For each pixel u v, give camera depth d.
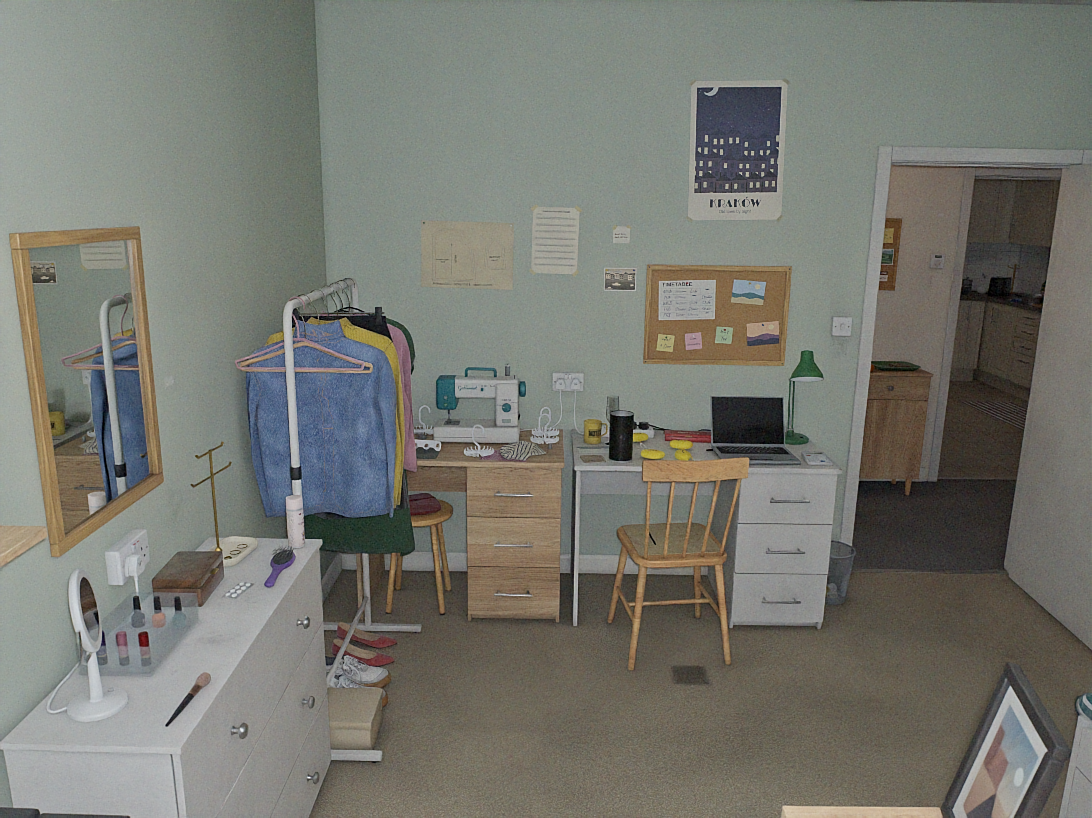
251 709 1.978
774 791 2.678
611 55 3.698
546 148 3.793
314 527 3.414
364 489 2.908
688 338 3.978
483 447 3.759
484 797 2.637
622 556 3.632
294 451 2.541
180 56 2.349
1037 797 0.858
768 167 3.800
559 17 3.664
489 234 3.883
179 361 2.379
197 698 1.731
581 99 3.743
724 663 3.430
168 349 2.308
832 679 3.320
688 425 4.086
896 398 5.273
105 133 1.960
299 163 3.486
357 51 3.705
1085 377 3.634
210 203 2.578
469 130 3.779
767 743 2.919
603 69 3.712
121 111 2.031
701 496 4.170
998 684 1.006
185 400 2.422
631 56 3.699
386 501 2.924
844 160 3.791
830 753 2.867
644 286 3.933
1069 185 3.781
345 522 3.414
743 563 3.627
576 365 4.023
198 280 2.500
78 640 1.570
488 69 3.717
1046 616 3.849
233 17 2.734
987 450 6.504
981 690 3.250
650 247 3.891
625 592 4.051
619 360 4.015
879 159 3.774
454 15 3.667
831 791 2.679
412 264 3.920
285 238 3.318
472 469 3.573
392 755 2.832
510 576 3.685
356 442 2.872
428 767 2.774
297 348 2.795
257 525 3.043
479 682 3.274
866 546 4.632
